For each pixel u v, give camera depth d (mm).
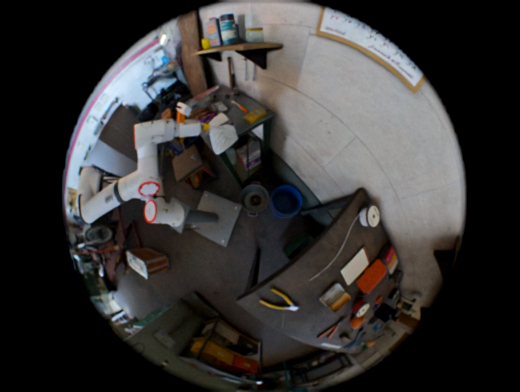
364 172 353
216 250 1147
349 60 90
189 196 1262
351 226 363
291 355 674
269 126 631
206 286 1047
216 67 466
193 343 397
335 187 588
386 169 248
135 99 897
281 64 250
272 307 296
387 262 274
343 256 344
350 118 258
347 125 289
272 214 1228
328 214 842
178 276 1051
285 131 617
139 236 1127
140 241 1109
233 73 454
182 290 1006
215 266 1108
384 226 367
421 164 103
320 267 339
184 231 1178
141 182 204
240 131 510
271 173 1316
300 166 765
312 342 236
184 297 924
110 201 135
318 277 331
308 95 314
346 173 451
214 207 1226
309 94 307
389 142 185
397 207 260
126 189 178
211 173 1151
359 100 182
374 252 339
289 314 297
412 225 195
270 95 457
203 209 1221
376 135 215
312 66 190
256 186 1159
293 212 1035
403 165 174
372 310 252
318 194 807
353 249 348
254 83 445
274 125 653
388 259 276
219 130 419
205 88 641
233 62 356
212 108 551
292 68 243
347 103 224
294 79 287
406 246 238
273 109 537
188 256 1119
